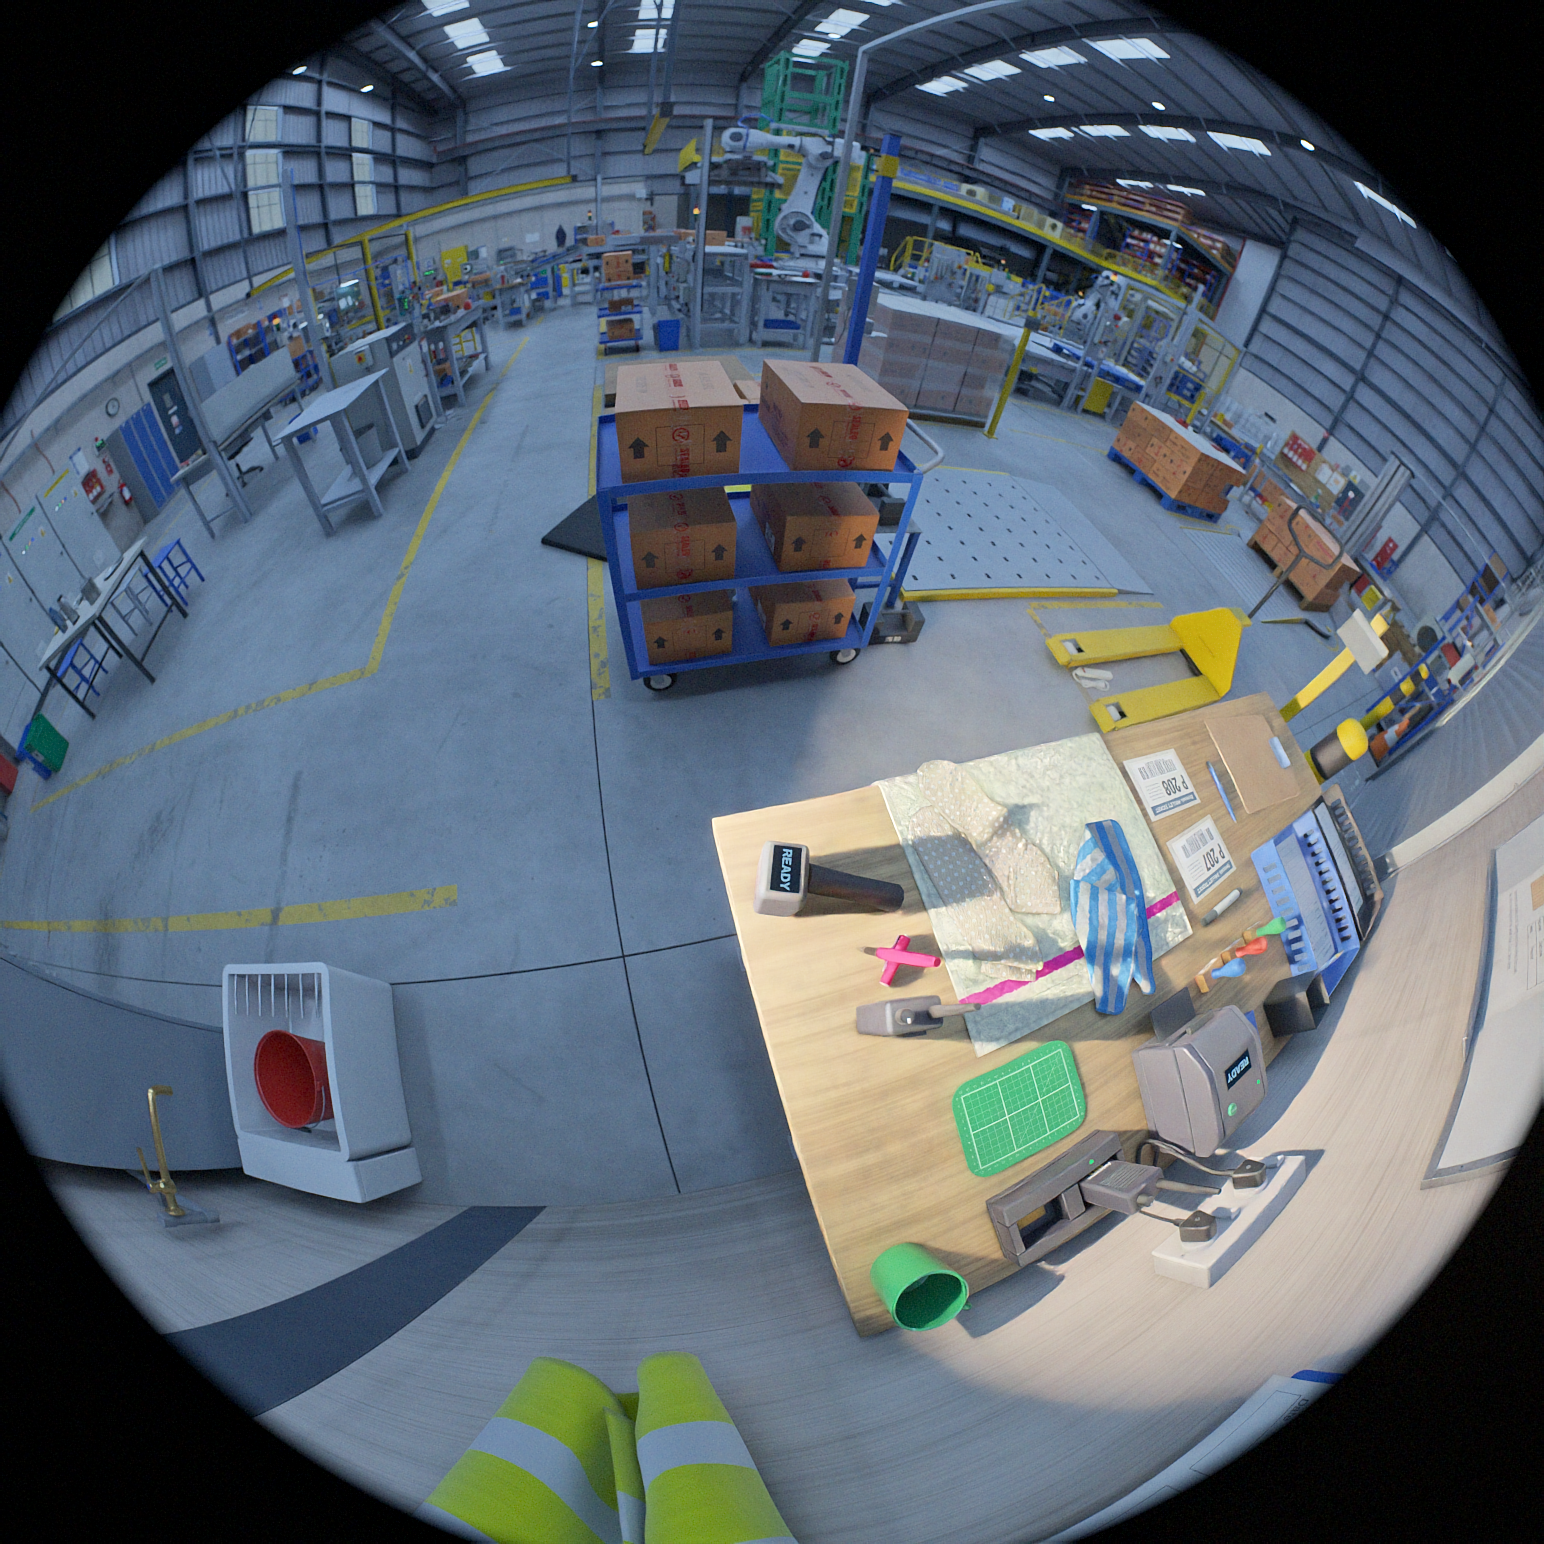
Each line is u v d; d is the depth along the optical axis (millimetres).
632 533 1173
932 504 2599
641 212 8642
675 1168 1009
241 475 2754
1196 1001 524
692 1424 122
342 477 2237
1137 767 731
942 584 2193
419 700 1660
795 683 1848
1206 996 527
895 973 532
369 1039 929
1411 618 7145
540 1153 976
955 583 2211
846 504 1333
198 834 1201
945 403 3363
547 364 3886
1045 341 5448
